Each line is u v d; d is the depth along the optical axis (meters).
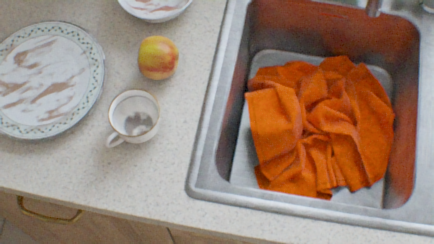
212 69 1.043
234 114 1.131
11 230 1.844
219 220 0.934
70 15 1.105
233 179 1.151
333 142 1.146
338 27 1.161
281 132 1.094
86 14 1.105
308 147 1.172
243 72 1.175
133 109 1.003
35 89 1.023
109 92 1.033
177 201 0.948
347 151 1.131
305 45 1.236
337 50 1.228
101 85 1.008
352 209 0.933
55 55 1.051
